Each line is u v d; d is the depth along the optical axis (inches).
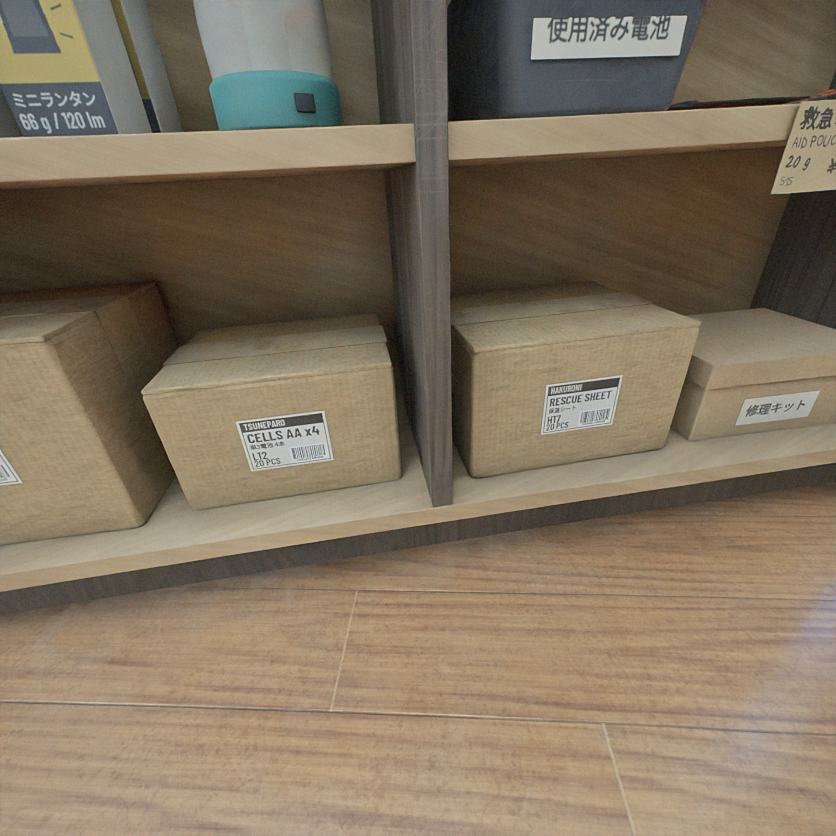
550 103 9.68
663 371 14.28
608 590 14.76
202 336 16.24
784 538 16.41
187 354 14.46
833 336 16.45
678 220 19.22
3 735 11.81
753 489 18.48
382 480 15.10
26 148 8.01
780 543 16.21
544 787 10.18
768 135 10.04
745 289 21.54
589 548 16.42
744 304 21.97
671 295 21.03
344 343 14.66
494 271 19.00
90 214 15.58
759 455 15.53
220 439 13.19
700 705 11.55
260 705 12.09
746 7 15.72
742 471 15.45
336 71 14.69
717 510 17.88
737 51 16.35
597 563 15.79
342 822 9.82
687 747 10.74
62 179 8.35
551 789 10.14
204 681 12.76
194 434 12.95
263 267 17.39
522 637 13.43
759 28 16.11
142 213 15.82
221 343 15.31
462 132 9.00
